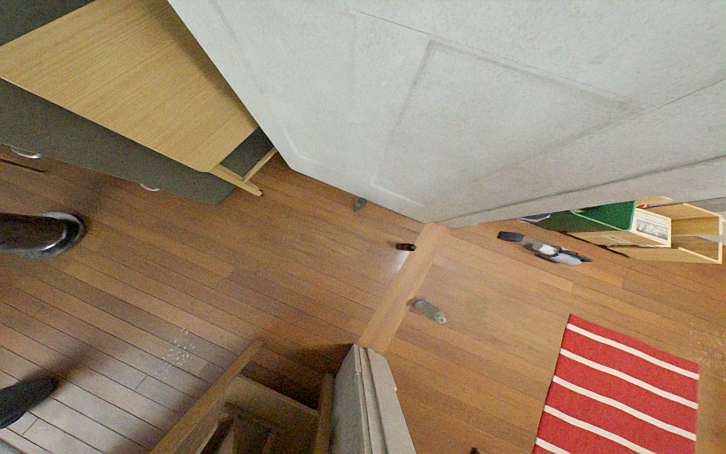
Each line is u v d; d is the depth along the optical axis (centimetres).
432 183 54.2
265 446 48.6
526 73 21.0
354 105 36.3
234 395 56.5
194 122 51.7
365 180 72.1
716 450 72.9
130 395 70.3
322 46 28.4
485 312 84.5
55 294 79.4
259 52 34.6
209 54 39.7
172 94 45.2
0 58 27.9
